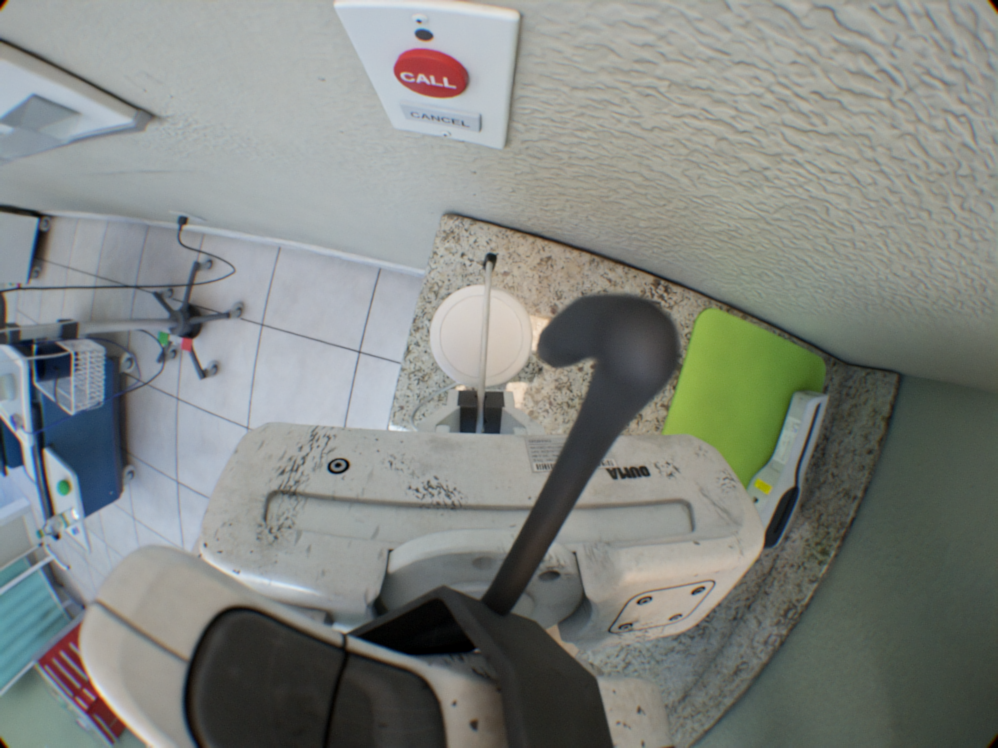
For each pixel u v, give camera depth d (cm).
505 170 24.8
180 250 122.6
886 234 11.9
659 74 10.5
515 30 9.7
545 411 41.9
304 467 12.1
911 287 14.5
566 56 11.2
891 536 27.9
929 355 21.6
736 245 23.9
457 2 8.8
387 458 13.0
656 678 48.9
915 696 11.7
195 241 122.5
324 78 15.1
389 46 11.5
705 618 47.2
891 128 6.2
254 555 8.7
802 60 6.3
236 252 124.2
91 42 5.9
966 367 17.4
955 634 11.3
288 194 44.6
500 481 12.5
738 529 9.7
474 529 9.1
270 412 132.9
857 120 7.1
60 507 73.8
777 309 35.0
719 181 16.5
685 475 13.0
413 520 11.1
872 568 29.0
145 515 138.5
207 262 118.7
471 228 39.1
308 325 129.1
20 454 82.1
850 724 18.1
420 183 31.9
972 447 18.6
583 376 41.5
